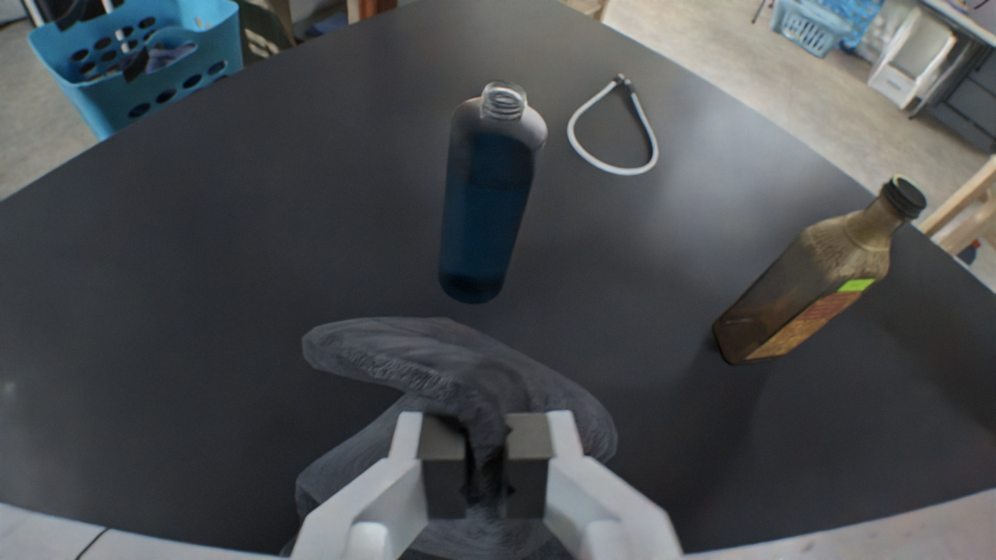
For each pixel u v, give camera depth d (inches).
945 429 15.56
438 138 21.03
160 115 19.98
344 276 16.24
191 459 11.92
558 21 29.94
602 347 15.99
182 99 20.81
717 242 19.72
